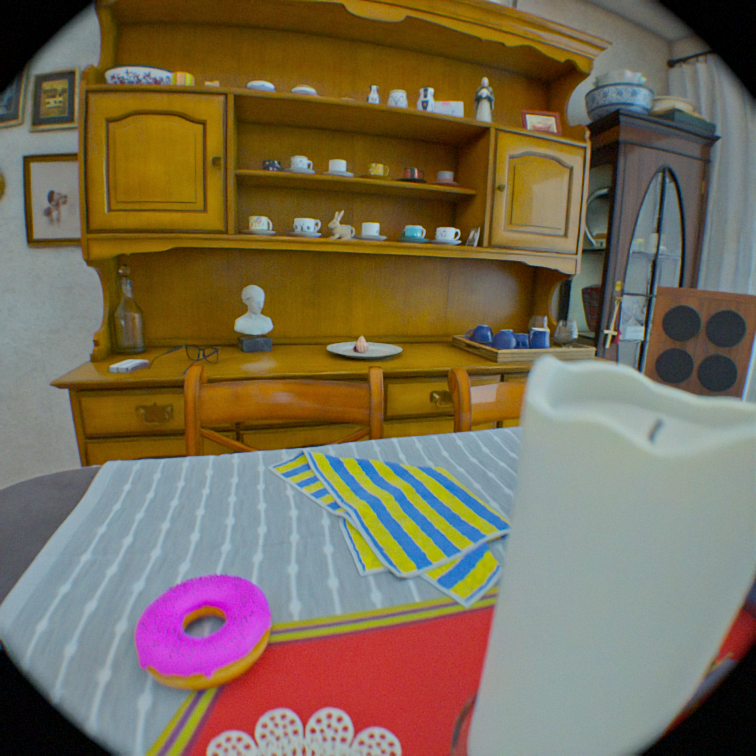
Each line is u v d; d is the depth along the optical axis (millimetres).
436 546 425
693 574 97
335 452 647
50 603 316
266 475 578
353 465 597
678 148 1444
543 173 1418
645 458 98
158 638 262
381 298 1637
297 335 1581
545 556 126
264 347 1419
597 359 1470
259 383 850
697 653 105
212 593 316
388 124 1353
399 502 504
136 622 312
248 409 845
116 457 1062
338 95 1410
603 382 167
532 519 132
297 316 1564
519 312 1827
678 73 1631
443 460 642
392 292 1644
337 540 442
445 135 1441
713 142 1443
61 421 1432
